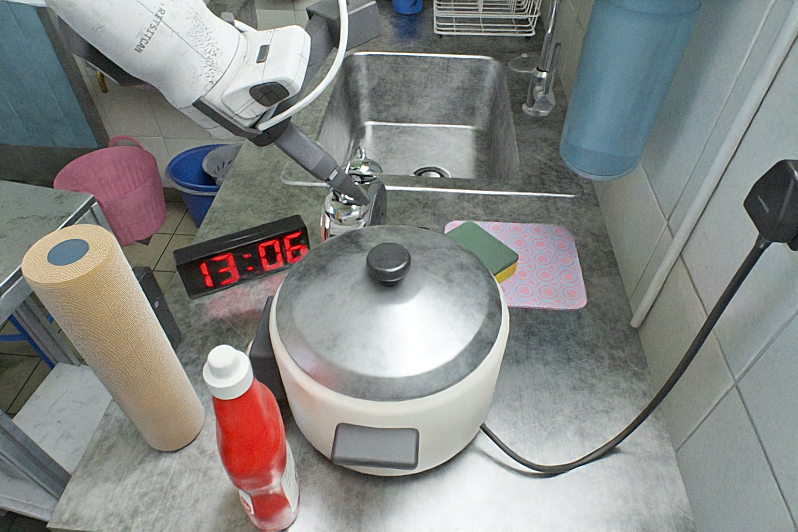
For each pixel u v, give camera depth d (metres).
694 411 0.492
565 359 0.604
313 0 1.669
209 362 0.335
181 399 0.491
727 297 0.372
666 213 0.574
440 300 0.453
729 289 0.367
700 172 0.506
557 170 0.862
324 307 0.451
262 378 0.524
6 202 0.925
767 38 0.412
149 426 0.485
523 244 0.736
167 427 0.494
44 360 1.527
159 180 2.003
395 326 0.433
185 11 0.401
